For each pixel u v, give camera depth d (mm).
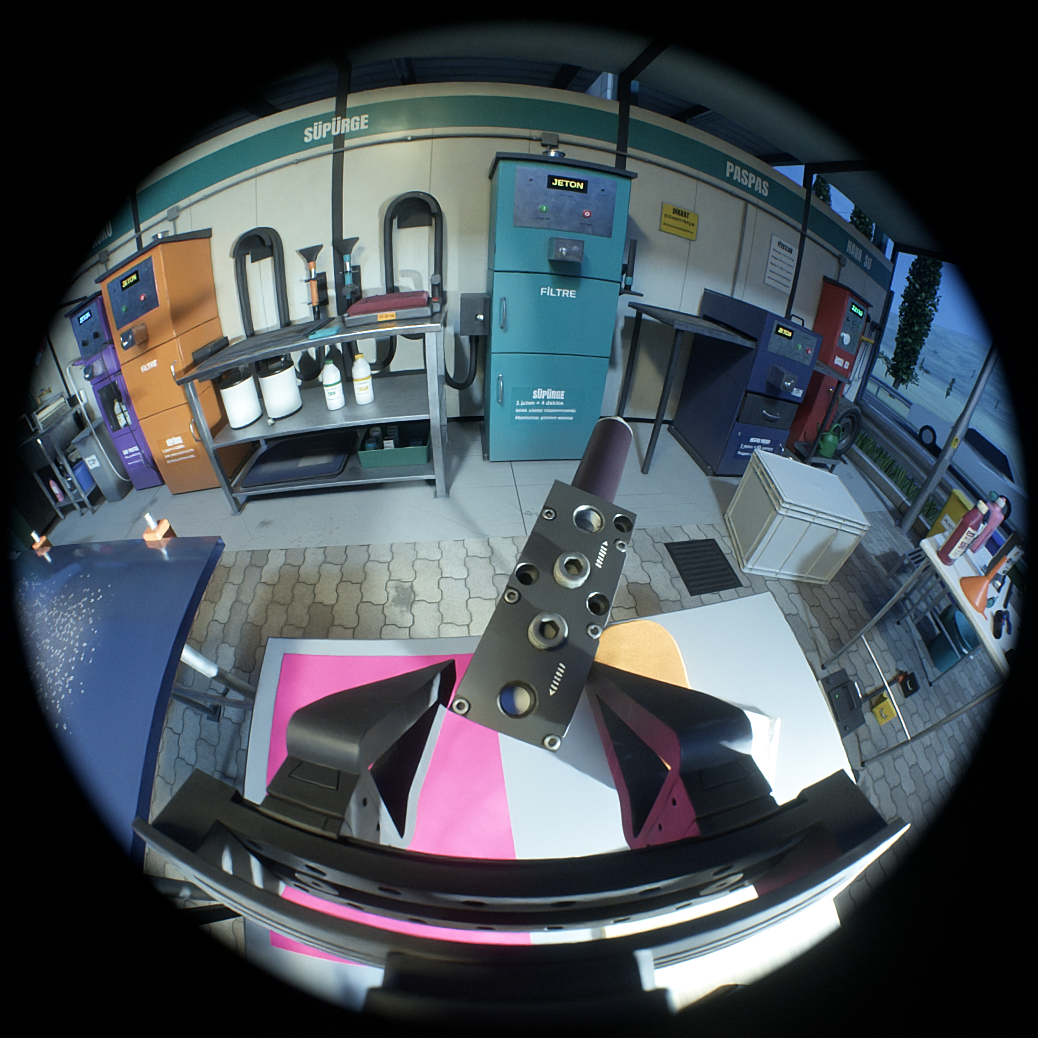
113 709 136
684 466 2006
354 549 1392
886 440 2055
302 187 971
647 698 83
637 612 1244
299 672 399
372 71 1047
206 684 848
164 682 191
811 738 331
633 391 2165
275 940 121
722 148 948
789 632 474
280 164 817
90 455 1182
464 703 110
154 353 985
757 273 1559
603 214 1051
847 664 1005
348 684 399
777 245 1381
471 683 114
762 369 1433
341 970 117
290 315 1484
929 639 998
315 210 1098
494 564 1383
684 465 2014
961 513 1098
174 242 711
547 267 1221
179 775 569
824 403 2004
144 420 1194
